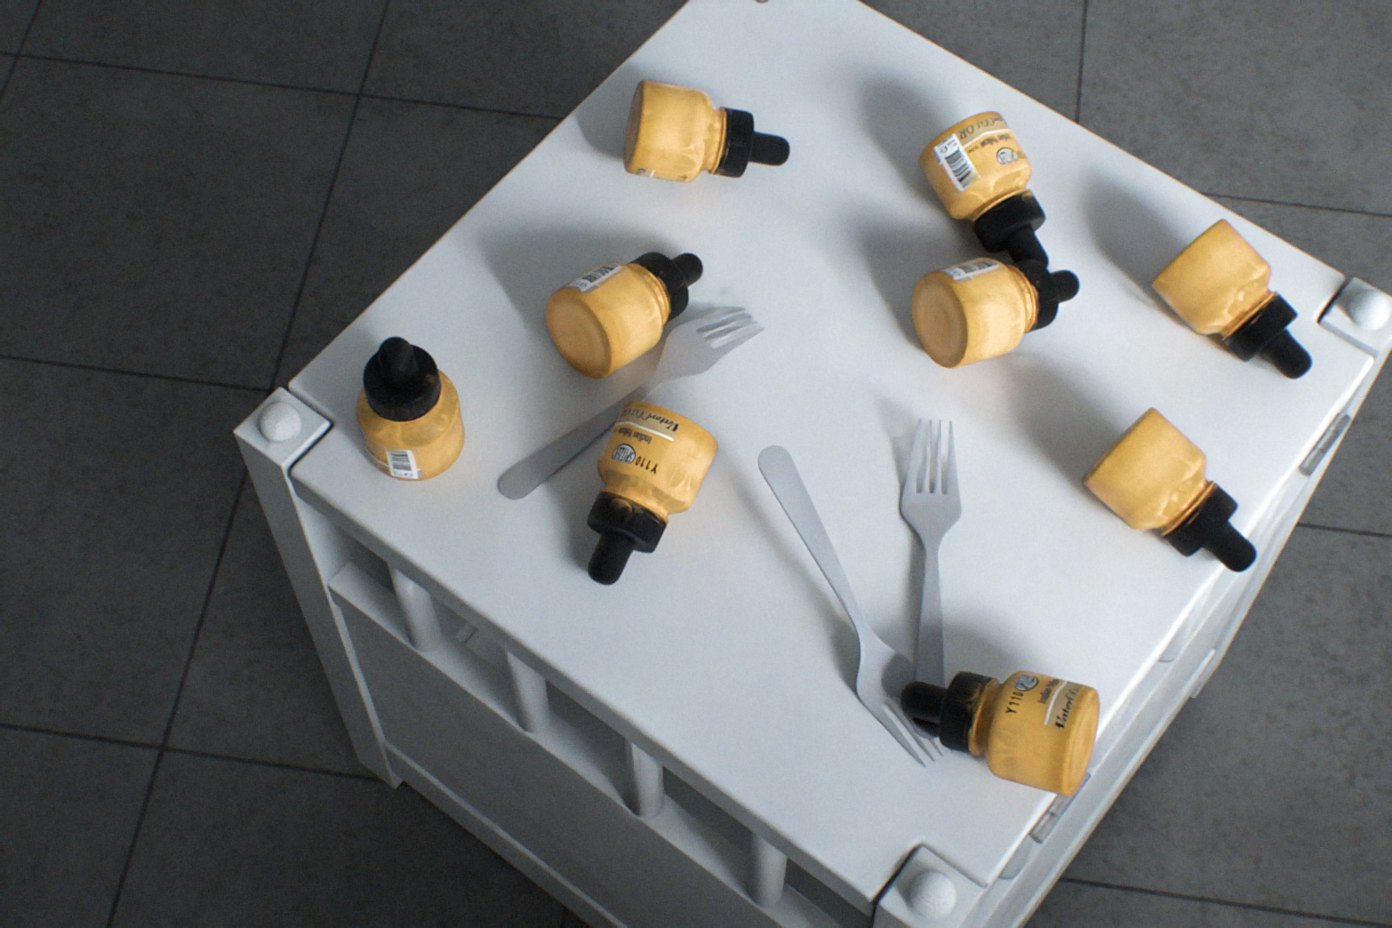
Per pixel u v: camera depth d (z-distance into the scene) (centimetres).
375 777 140.4
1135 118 169.3
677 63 114.3
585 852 119.8
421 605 105.9
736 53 114.6
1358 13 175.0
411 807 139.3
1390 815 138.6
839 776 92.9
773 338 104.9
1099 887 136.2
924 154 106.2
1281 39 173.5
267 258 162.6
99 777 140.5
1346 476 152.0
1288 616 146.2
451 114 169.9
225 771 140.7
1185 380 103.5
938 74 113.8
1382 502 150.9
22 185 166.4
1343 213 164.2
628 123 109.7
